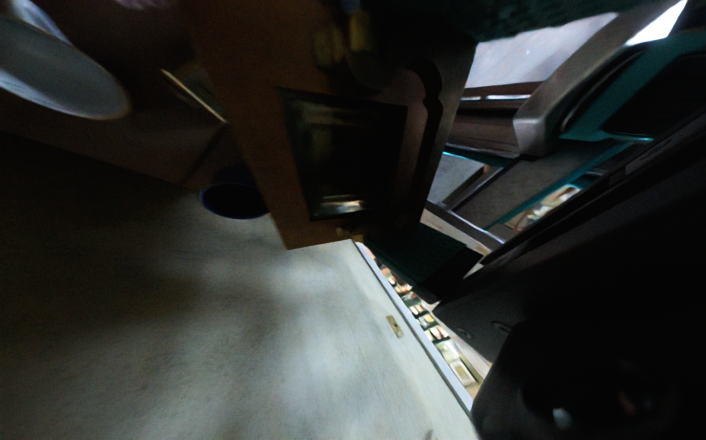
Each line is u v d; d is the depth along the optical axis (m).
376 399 0.422
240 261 0.497
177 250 0.407
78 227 0.323
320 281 0.662
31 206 0.304
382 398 0.434
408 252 0.071
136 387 0.226
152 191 0.499
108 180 0.439
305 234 0.062
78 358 0.216
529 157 0.353
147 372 0.241
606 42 0.193
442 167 0.694
